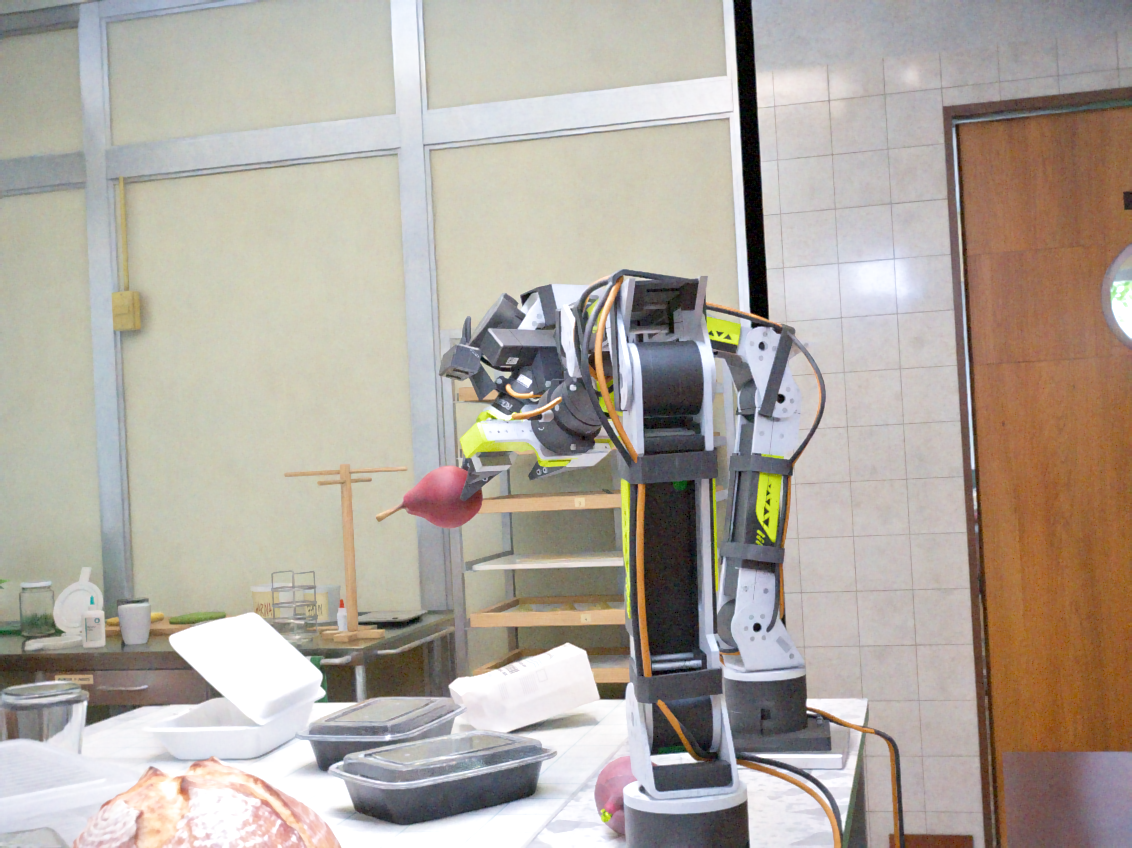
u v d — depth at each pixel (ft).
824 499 13.209
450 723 5.936
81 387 15.163
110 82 15.097
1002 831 12.987
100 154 15.044
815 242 13.240
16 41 15.374
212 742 5.907
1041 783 12.904
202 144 14.766
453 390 12.294
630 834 3.601
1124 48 12.597
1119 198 12.771
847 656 13.152
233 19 14.756
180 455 14.878
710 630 3.684
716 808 3.518
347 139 14.377
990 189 13.039
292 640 12.426
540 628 13.931
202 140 14.766
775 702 5.408
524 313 5.314
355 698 11.974
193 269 14.853
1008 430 12.991
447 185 14.184
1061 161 12.891
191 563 14.842
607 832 4.516
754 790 4.965
